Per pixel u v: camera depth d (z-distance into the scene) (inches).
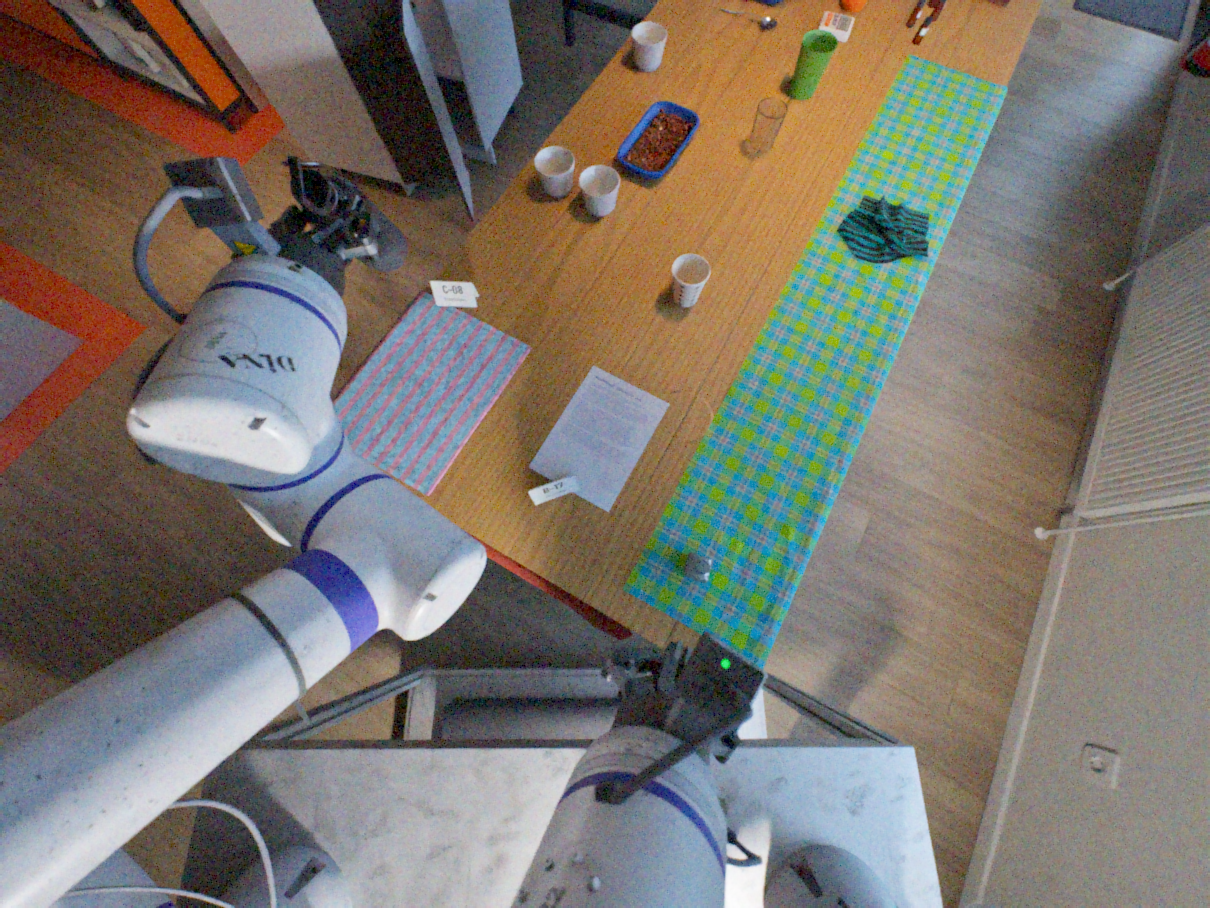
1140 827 42.54
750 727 54.18
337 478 15.14
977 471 69.70
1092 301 78.86
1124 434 60.47
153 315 78.85
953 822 56.11
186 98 89.37
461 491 30.86
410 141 75.19
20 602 64.49
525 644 62.52
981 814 56.35
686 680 10.75
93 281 81.06
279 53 65.16
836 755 27.96
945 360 75.51
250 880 24.50
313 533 14.43
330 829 26.93
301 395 12.59
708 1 46.26
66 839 8.01
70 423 72.78
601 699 54.38
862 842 26.62
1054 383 74.15
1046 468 69.79
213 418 10.85
